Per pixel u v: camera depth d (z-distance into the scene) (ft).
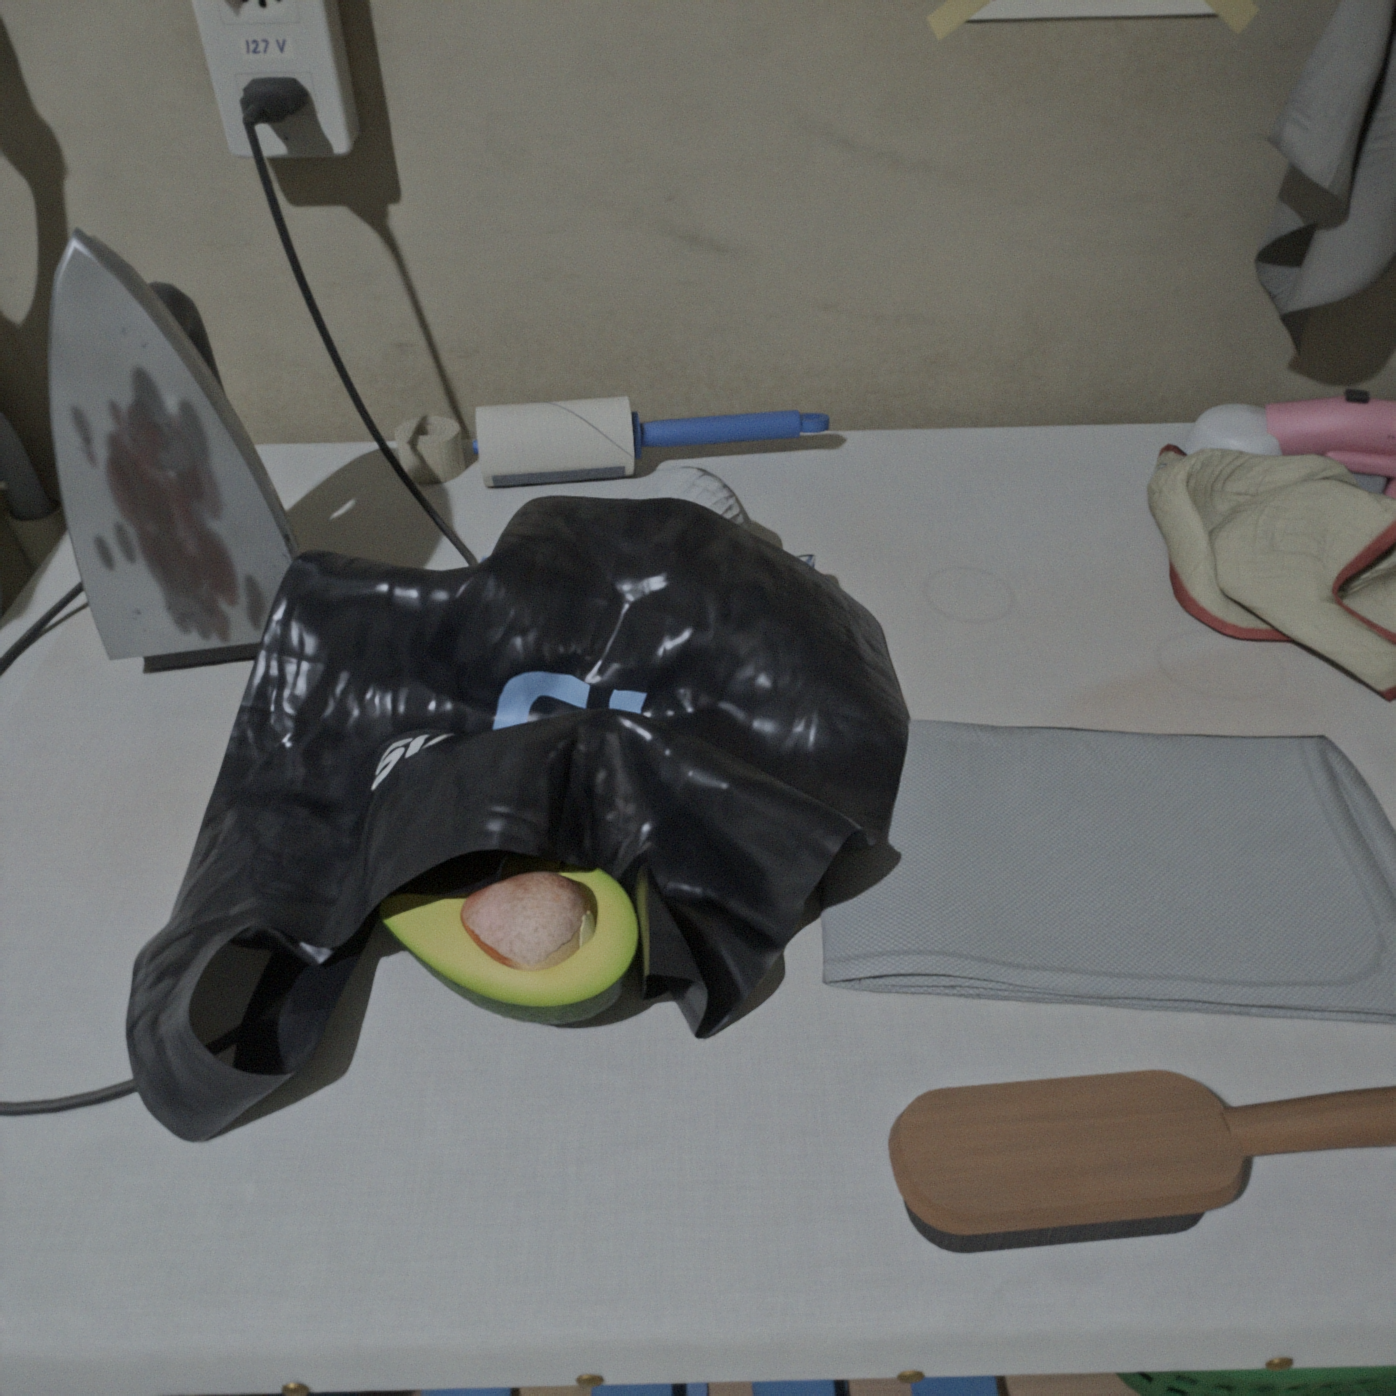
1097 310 2.708
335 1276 1.292
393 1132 1.422
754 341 2.742
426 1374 1.290
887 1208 1.339
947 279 2.656
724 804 1.538
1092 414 2.879
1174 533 2.234
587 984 1.437
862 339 2.745
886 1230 1.320
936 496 2.559
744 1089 1.458
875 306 2.694
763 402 2.842
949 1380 2.929
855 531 2.455
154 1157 1.402
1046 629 2.181
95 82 2.365
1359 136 2.287
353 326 2.702
